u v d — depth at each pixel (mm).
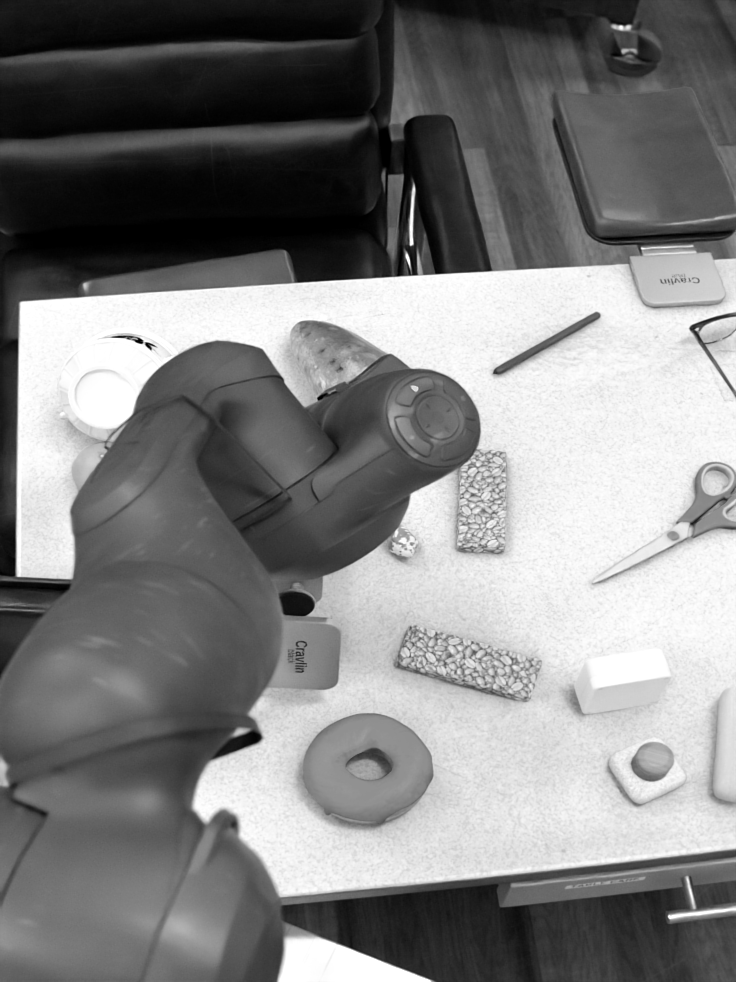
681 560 1324
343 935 1830
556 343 1468
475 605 1290
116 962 561
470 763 1203
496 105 2748
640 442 1400
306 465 903
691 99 1625
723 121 2748
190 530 722
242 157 1737
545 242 2541
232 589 692
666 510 1355
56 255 1818
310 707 1228
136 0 1553
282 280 1687
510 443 1394
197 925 568
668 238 1537
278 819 1169
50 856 580
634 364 1456
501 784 1193
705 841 1169
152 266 1802
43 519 1327
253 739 703
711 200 1536
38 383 1417
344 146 1741
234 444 890
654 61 2746
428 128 1715
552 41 2868
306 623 1139
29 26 1563
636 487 1369
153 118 1687
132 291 1662
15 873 574
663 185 1553
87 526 744
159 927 566
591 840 1167
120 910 569
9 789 622
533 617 1285
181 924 567
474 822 1173
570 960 1819
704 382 1446
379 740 1178
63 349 1443
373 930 1835
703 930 1846
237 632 671
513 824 1173
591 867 1157
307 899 1145
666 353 1466
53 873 575
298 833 1163
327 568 921
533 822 1175
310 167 1753
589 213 1519
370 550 935
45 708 600
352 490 901
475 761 1204
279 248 1833
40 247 1881
